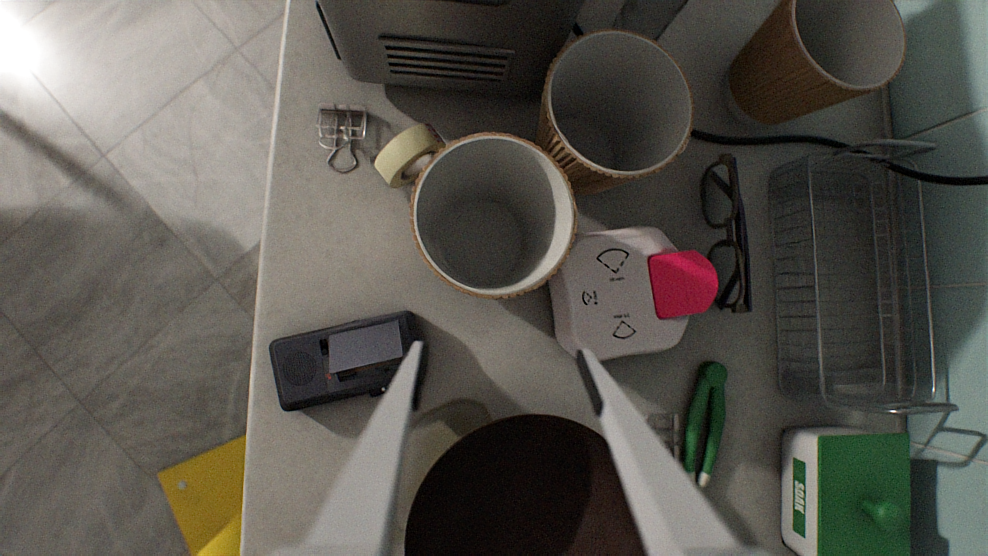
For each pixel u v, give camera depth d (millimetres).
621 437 127
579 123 408
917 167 421
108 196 1167
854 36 369
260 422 354
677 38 433
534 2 270
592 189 350
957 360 377
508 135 287
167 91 1212
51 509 1077
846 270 432
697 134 419
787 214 399
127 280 1154
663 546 98
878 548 352
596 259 359
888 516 330
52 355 1112
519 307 388
